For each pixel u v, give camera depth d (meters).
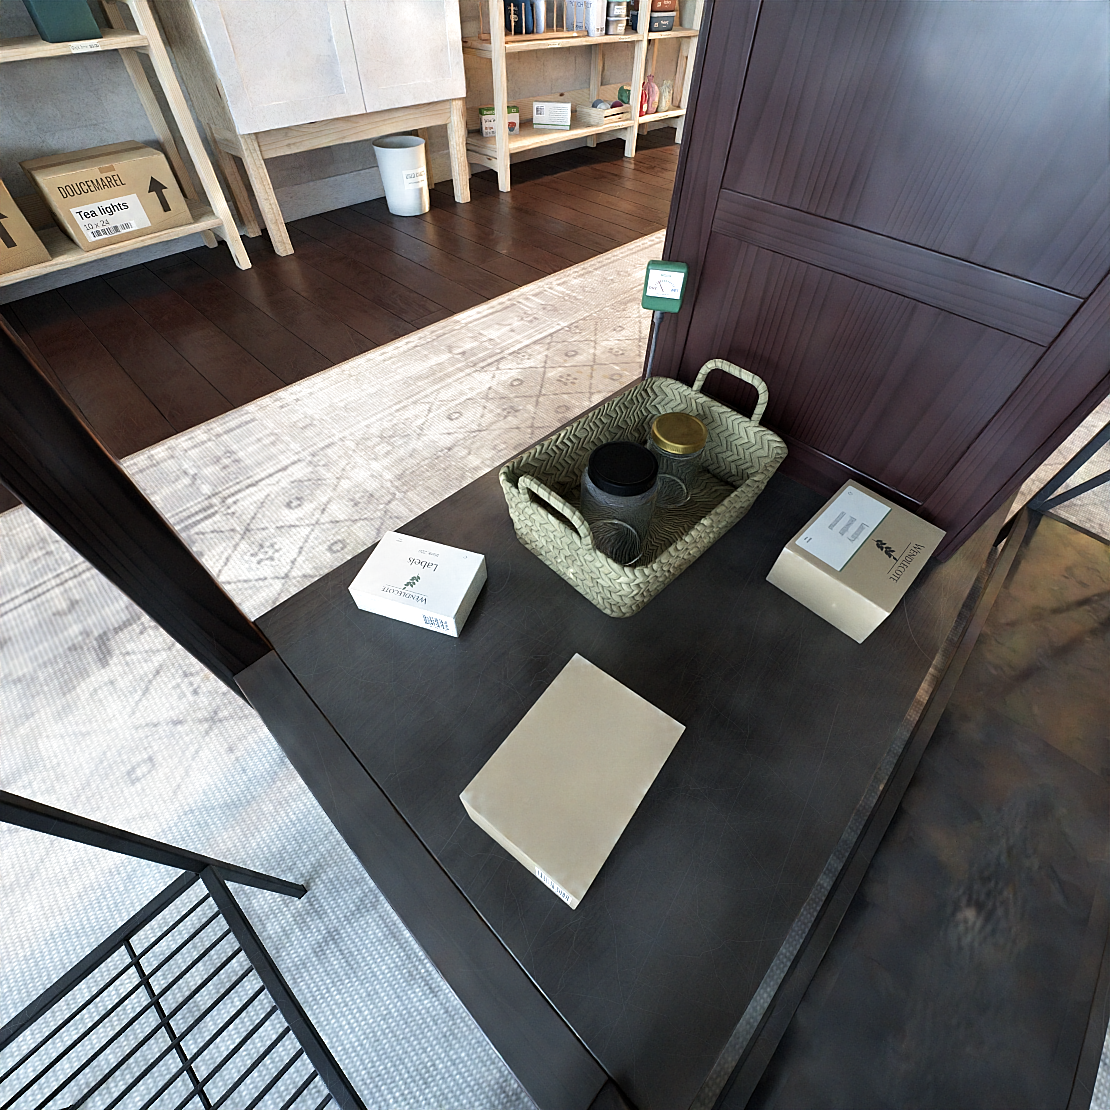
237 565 0.846
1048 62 0.354
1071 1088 0.398
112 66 1.330
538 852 0.350
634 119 2.382
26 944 0.519
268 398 1.145
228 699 0.700
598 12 1.967
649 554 0.606
